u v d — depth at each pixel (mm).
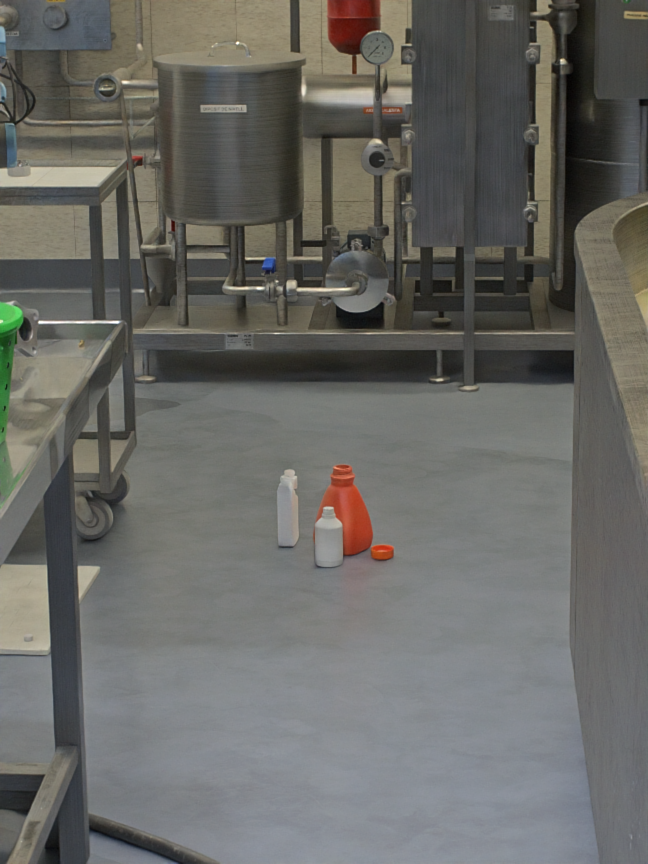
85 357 3163
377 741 3960
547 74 7579
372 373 6644
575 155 6605
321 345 6500
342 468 4998
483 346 6472
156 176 7748
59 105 7704
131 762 3883
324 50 7602
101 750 3935
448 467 5655
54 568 3290
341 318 6684
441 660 4342
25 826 3087
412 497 5405
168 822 3646
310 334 6493
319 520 4896
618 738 2806
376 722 4044
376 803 3708
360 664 4326
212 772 3838
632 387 2792
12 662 4359
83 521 5084
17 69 7618
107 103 7692
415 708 4106
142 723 4053
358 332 6495
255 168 6390
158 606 4665
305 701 4146
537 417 6125
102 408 4960
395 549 5016
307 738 3977
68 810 3390
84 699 4168
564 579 4802
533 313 6721
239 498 5414
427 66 6278
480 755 3895
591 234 3845
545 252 7738
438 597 4699
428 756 3893
